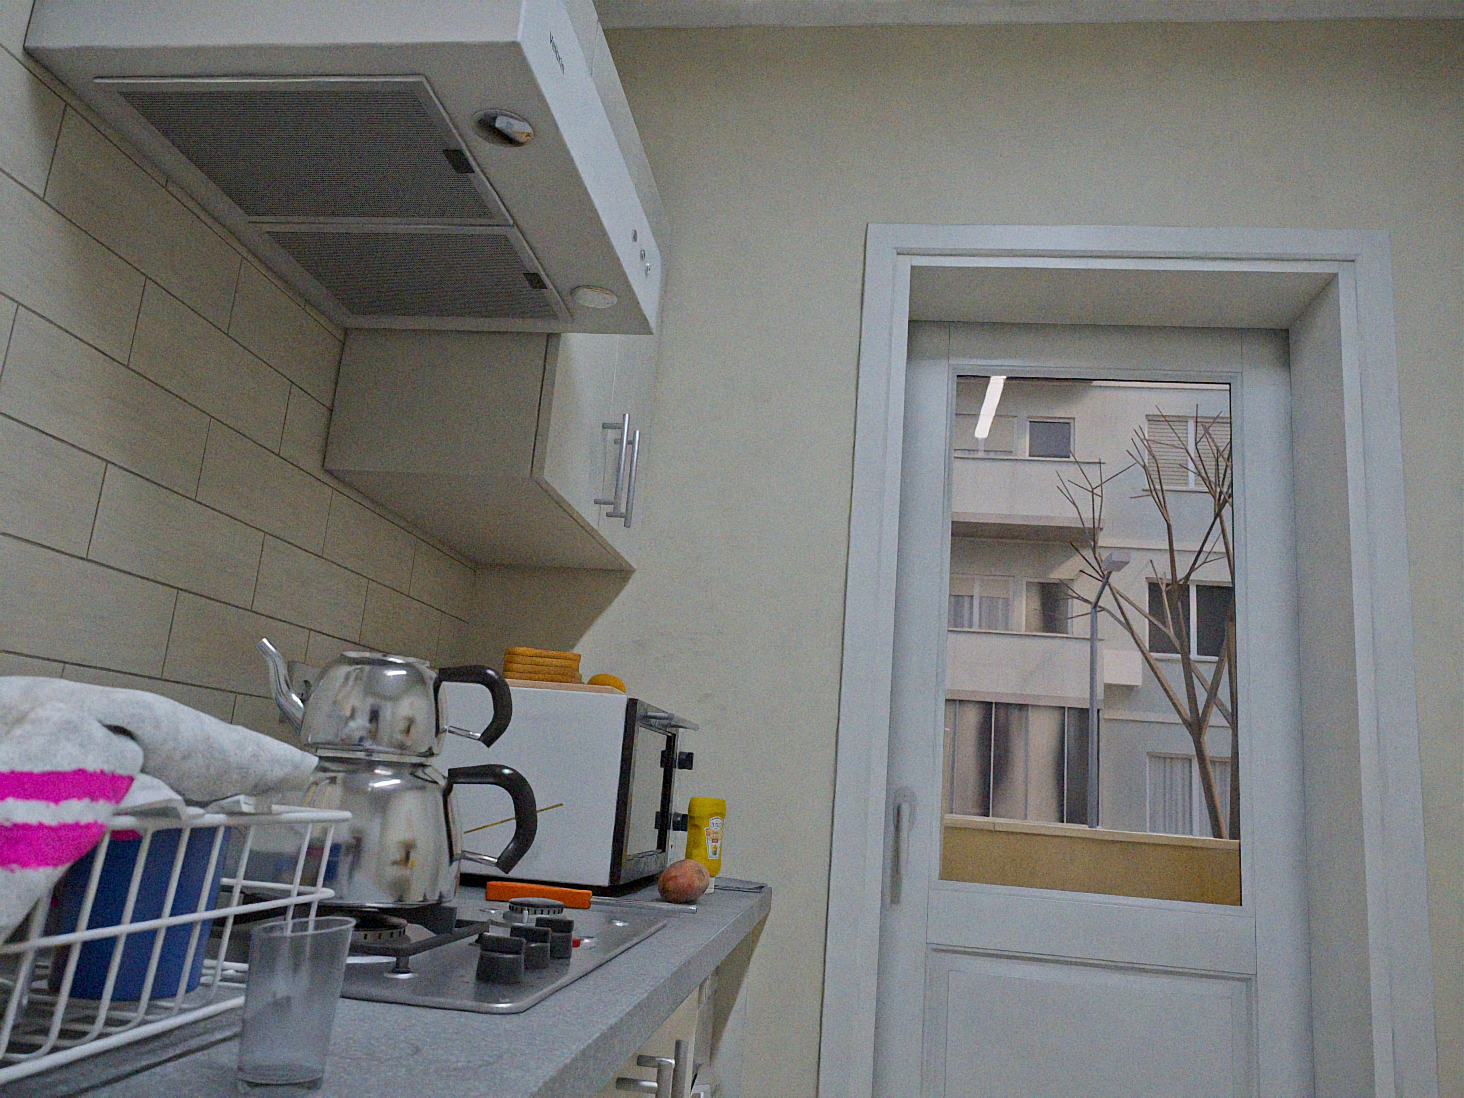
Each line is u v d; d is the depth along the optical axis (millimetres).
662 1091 886
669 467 2158
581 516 1709
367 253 1315
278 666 943
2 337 982
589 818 1530
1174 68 2226
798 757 2002
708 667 2059
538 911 1132
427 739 926
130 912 515
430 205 1191
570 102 1074
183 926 606
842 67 2315
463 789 1560
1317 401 2161
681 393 2190
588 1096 687
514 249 1275
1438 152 2121
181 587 1251
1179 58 2230
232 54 970
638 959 1023
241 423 1351
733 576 2093
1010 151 2227
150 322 1177
